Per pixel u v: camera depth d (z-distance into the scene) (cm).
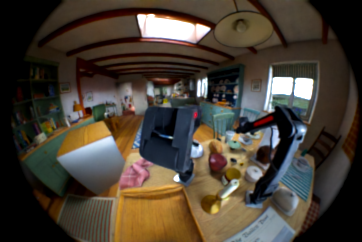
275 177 12.7
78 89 98.5
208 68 290.1
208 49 140.7
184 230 10.0
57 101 46.0
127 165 37.9
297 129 10.5
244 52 131.4
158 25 91.0
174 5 38.9
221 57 185.2
